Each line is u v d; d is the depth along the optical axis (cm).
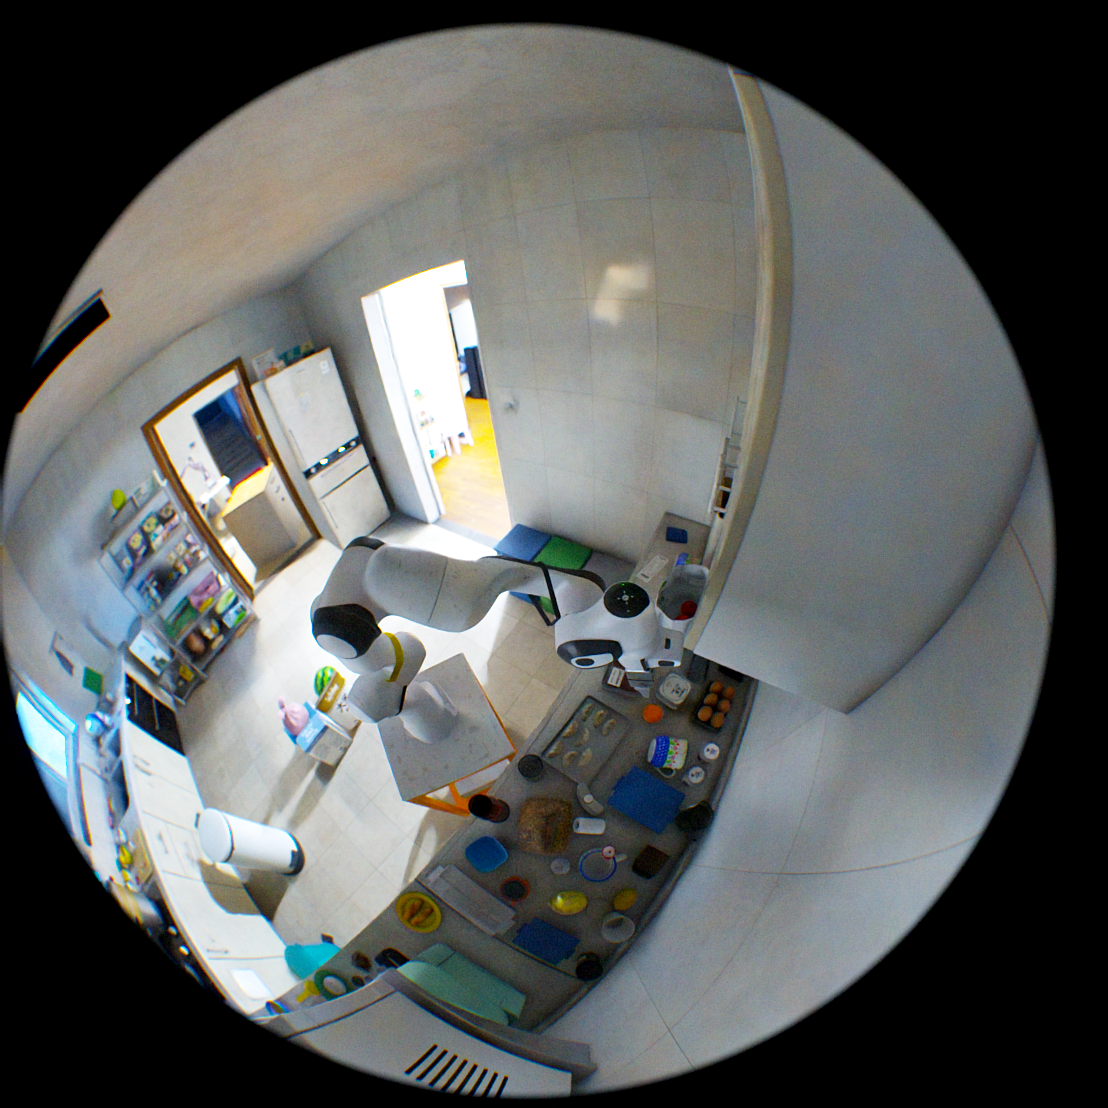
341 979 29.1
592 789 80.4
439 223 108.3
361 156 43.0
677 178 52.9
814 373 16.1
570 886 60.3
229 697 193.2
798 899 15.1
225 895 59.1
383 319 192.2
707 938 23.6
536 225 93.6
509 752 90.2
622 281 97.3
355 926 86.4
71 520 73.3
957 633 12.1
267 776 150.0
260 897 82.9
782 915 15.0
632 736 89.9
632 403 133.5
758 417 21.8
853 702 29.4
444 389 399.6
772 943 11.8
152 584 160.1
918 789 9.2
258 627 245.9
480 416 496.6
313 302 193.9
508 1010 24.2
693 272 79.8
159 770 94.1
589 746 89.6
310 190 51.8
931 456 11.2
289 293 187.8
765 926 15.8
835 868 13.7
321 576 283.2
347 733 176.7
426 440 409.3
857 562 21.7
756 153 6.6
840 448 18.0
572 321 121.3
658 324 102.7
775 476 23.7
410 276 140.3
